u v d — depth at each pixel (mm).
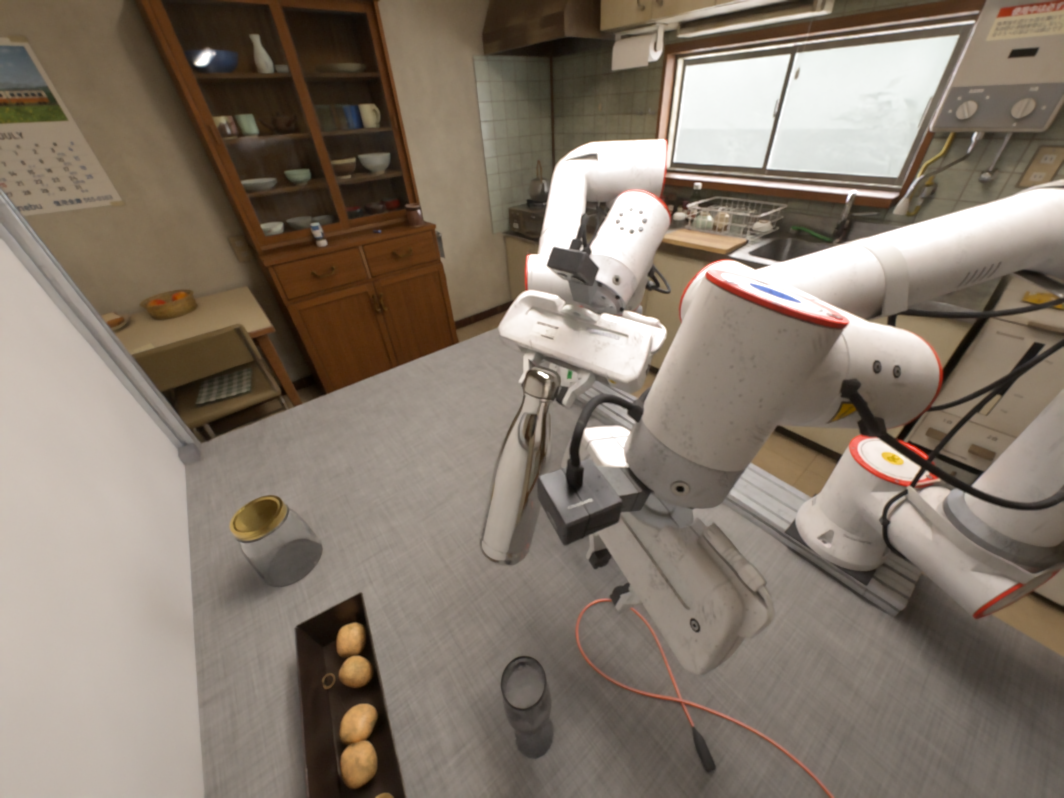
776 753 533
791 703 577
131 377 934
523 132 2862
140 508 730
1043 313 1255
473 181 2782
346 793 520
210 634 694
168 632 627
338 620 663
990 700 567
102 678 463
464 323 3242
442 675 628
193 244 1967
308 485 971
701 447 231
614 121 2585
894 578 679
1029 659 605
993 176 1469
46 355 680
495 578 755
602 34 2073
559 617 692
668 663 627
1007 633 635
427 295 2407
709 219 2071
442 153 2563
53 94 1509
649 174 793
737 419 217
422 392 1274
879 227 1762
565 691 603
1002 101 1291
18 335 631
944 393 1471
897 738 539
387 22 2086
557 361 491
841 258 339
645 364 425
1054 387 1248
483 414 1167
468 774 531
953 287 365
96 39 1520
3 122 1463
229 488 974
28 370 612
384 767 540
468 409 1190
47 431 586
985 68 1291
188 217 1913
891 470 601
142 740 473
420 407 1209
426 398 1246
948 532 516
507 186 2967
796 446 1973
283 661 654
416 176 2520
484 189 2863
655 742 549
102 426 744
